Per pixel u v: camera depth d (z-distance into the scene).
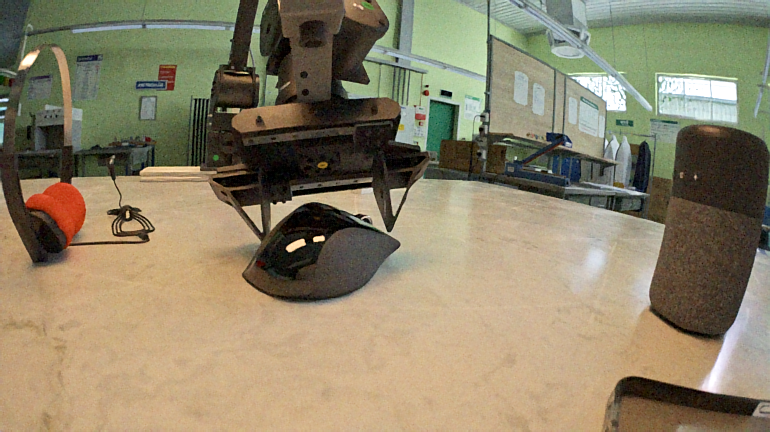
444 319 0.157
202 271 0.184
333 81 0.243
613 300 0.174
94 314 0.111
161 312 0.130
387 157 0.232
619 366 0.105
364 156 0.251
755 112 1.654
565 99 2.960
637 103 5.376
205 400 0.084
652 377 0.091
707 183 0.109
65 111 0.199
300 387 0.100
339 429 0.083
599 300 0.176
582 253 0.286
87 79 3.747
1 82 1.804
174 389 0.085
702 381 0.074
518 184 2.253
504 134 2.303
